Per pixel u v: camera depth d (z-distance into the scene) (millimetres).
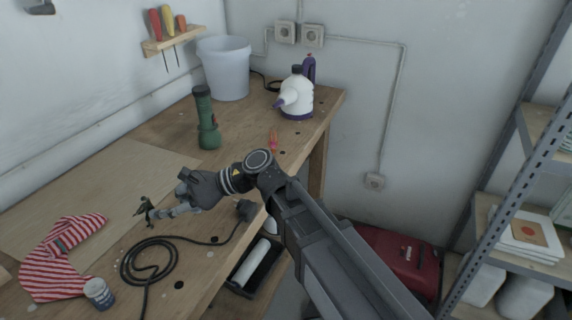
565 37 949
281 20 1268
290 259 1446
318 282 421
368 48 1204
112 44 922
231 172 642
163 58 1114
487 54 1056
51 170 850
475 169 1304
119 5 911
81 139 907
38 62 757
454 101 1185
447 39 1079
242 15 1340
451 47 1088
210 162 916
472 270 1143
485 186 1322
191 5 1174
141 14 986
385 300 358
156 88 1119
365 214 1706
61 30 786
